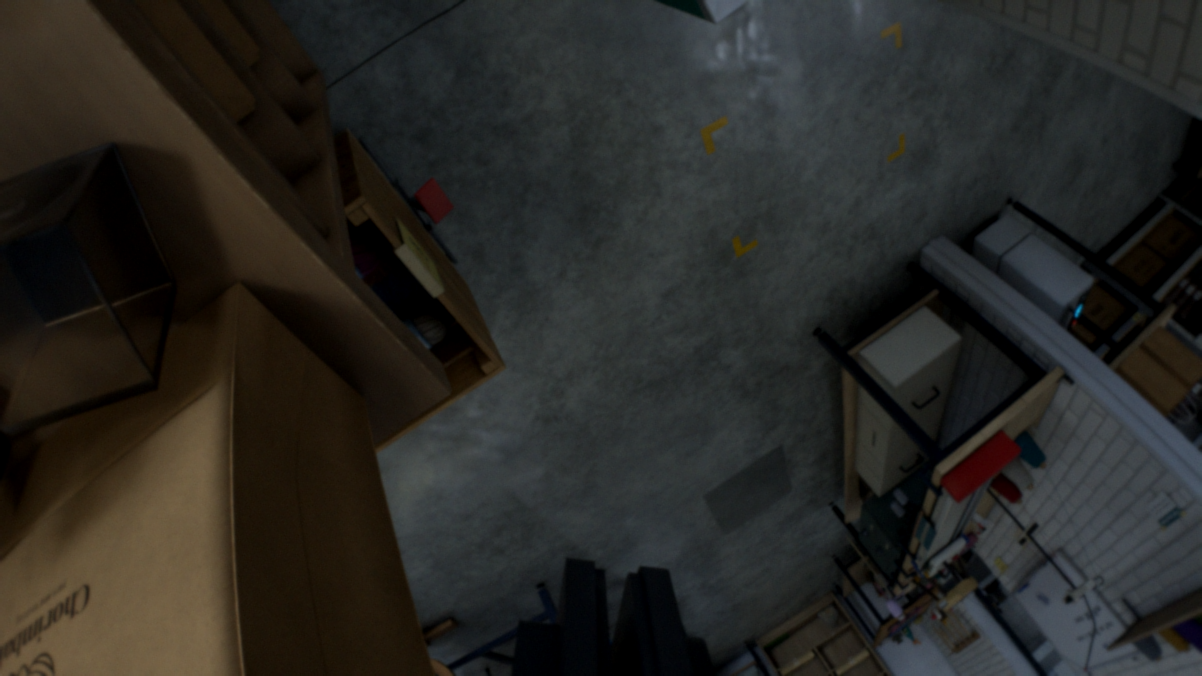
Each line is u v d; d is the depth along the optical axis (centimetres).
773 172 158.4
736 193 158.1
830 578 510.3
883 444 232.8
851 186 175.2
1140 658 187.4
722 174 151.7
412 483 180.9
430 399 37.8
